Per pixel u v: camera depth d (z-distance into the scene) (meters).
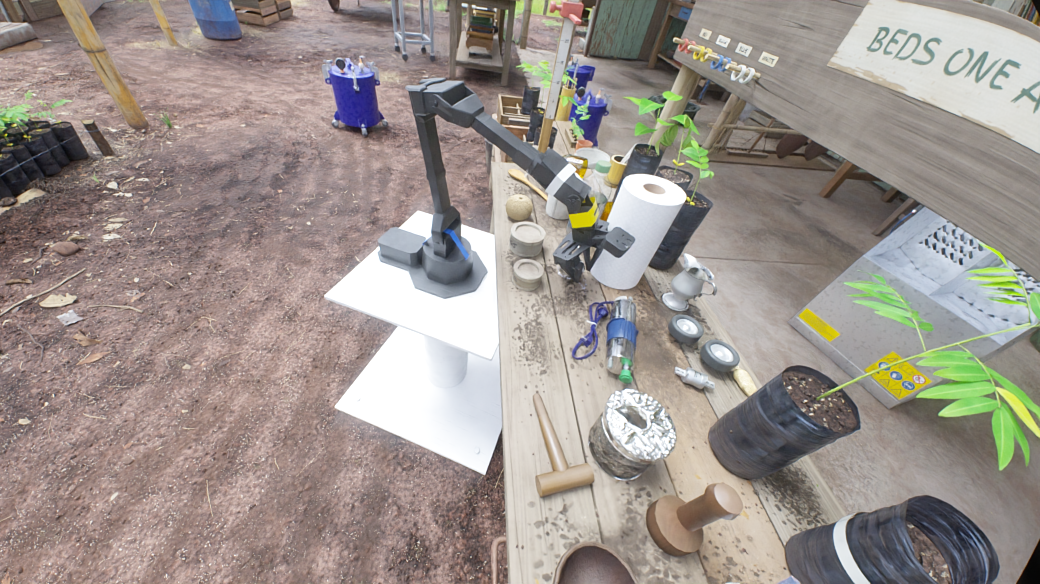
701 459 0.547
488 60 4.058
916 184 0.460
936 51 0.446
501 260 0.839
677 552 0.437
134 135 2.251
